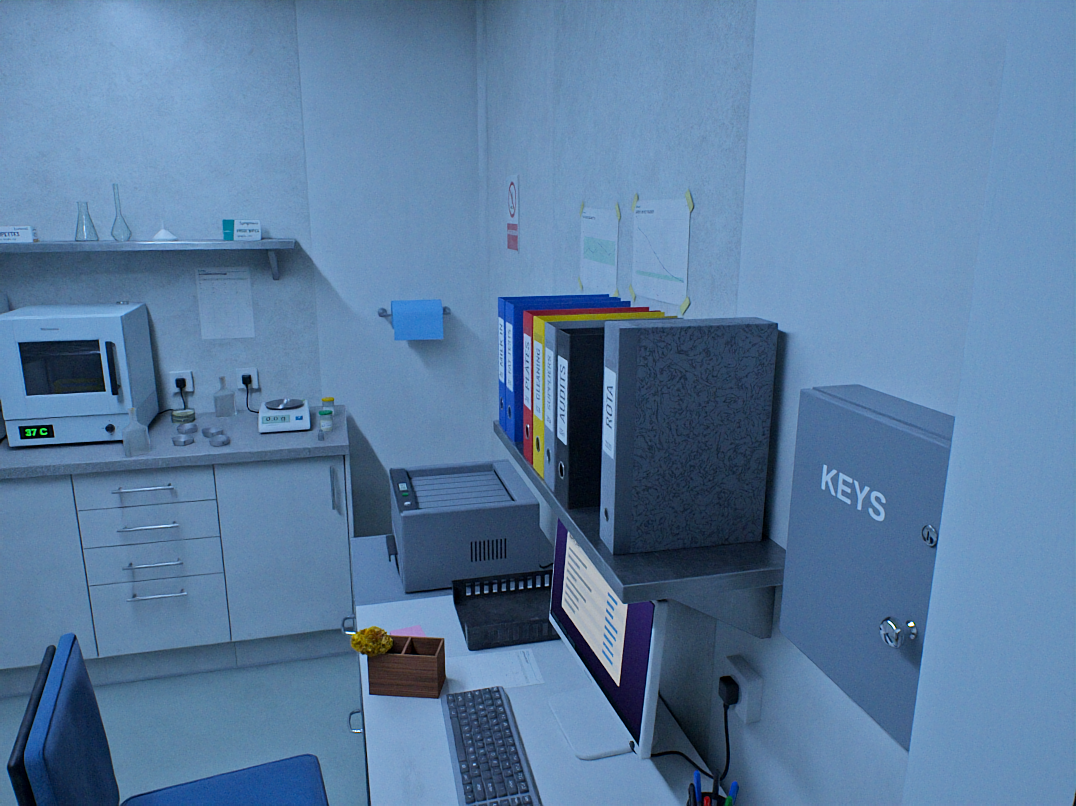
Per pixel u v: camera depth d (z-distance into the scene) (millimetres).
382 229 3403
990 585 621
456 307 3561
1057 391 554
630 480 1233
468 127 3387
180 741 2699
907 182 967
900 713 902
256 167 3226
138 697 2940
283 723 2792
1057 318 550
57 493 2748
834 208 1108
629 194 1848
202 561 2927
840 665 1007
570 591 1690
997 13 825
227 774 1876
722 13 1378
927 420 898
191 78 3094
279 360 3431
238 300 3328
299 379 3471
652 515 1256
